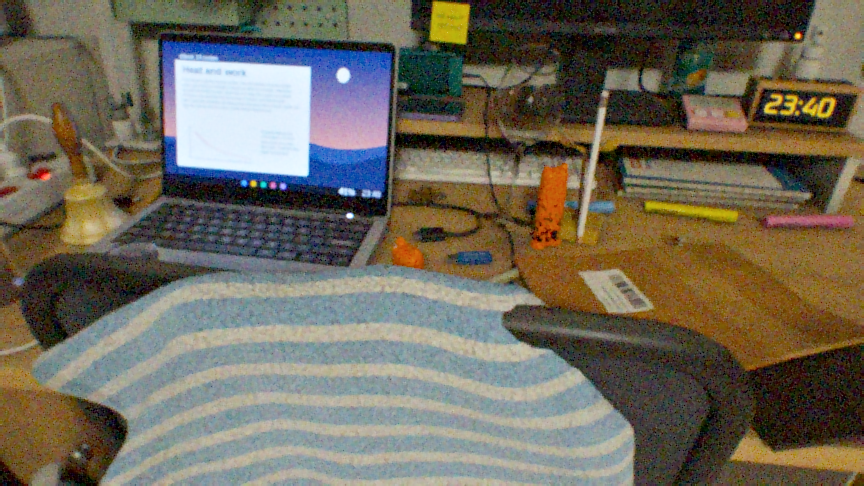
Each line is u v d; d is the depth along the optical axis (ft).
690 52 2.560
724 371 0.833
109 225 2.109
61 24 3.138
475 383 0.876
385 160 2.156
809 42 2.767
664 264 1.970
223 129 2.232
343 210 2.207
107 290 0.985
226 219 2.153
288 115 2.181
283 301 0.857
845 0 2.657
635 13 2.349
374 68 2.097
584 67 2.672
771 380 1.424
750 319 1.661
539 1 2.355
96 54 3.066
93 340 0.910
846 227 2.302
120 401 1.007
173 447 0.949
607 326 0.844
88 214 2.064
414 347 0.876
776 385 1.408
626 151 2.823
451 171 2.674
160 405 0.880
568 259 1.998
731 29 2.351
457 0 2.376
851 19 2.695
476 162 2.764
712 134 2.326
